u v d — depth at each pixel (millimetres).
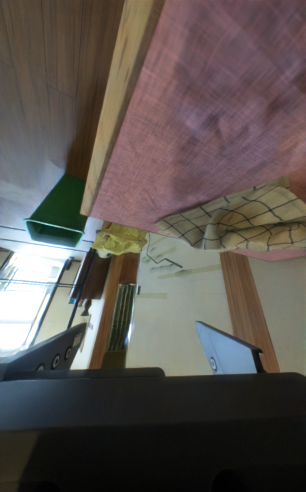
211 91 92
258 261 474
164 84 90
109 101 100
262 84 87
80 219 894
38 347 66
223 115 103
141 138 121
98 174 160
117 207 214
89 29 457
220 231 234
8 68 547
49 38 478
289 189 162
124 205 209
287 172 143
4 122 723
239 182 158
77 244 1062
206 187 167
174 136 118
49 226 1127
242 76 85
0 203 1392
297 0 63
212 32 72
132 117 107
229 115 103
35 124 723
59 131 748
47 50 501
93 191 186
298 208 163
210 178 155
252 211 196
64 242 1131
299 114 100
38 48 498
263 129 110
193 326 650
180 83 89
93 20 442
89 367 1591
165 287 930
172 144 124
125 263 2444
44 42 486
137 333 1034
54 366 77
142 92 94
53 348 77
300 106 96
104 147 131
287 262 409
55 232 1130
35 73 555
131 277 2378
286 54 77
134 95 96
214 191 173
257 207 189
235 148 124
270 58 78
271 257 387
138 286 1279
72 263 3323
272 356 371
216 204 192
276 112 100
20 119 706
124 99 98
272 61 79
